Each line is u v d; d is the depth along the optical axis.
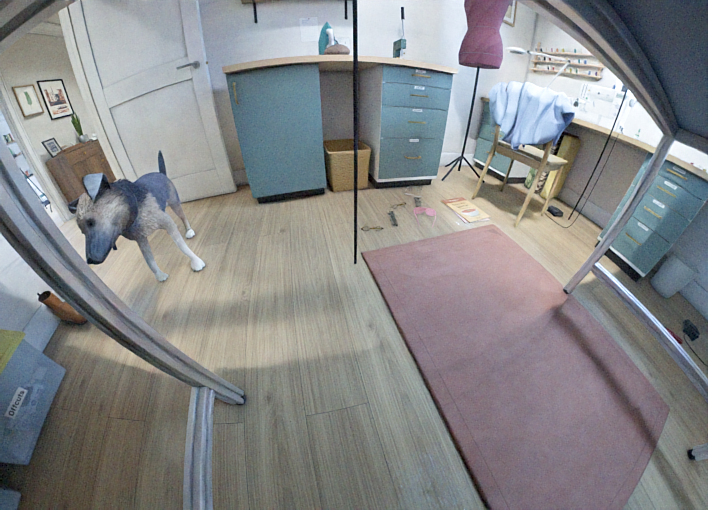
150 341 0.237
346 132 1.634
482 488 0.284
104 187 0.365
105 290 0.171
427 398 0.496
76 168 1.360
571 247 0.984
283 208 1.324
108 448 0.274
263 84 0.886
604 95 0.721
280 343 0.639
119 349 0.532
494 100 0.950
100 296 0.166
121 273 0.851
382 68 0.960
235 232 1.130
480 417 0.426
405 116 1.171
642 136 0.698
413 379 0.543
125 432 0.329
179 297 0.761
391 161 1.355
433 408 0.471
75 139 1.480
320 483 0.334
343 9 1.003
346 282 0.847
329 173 1.427
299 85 0.937
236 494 0.289
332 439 0.421
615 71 0.125
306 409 0.482
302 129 1.098
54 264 0.107
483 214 1.240
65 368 0.401
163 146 1.176
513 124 0.930
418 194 1.463
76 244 1.081
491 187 1.633
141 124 1.021
